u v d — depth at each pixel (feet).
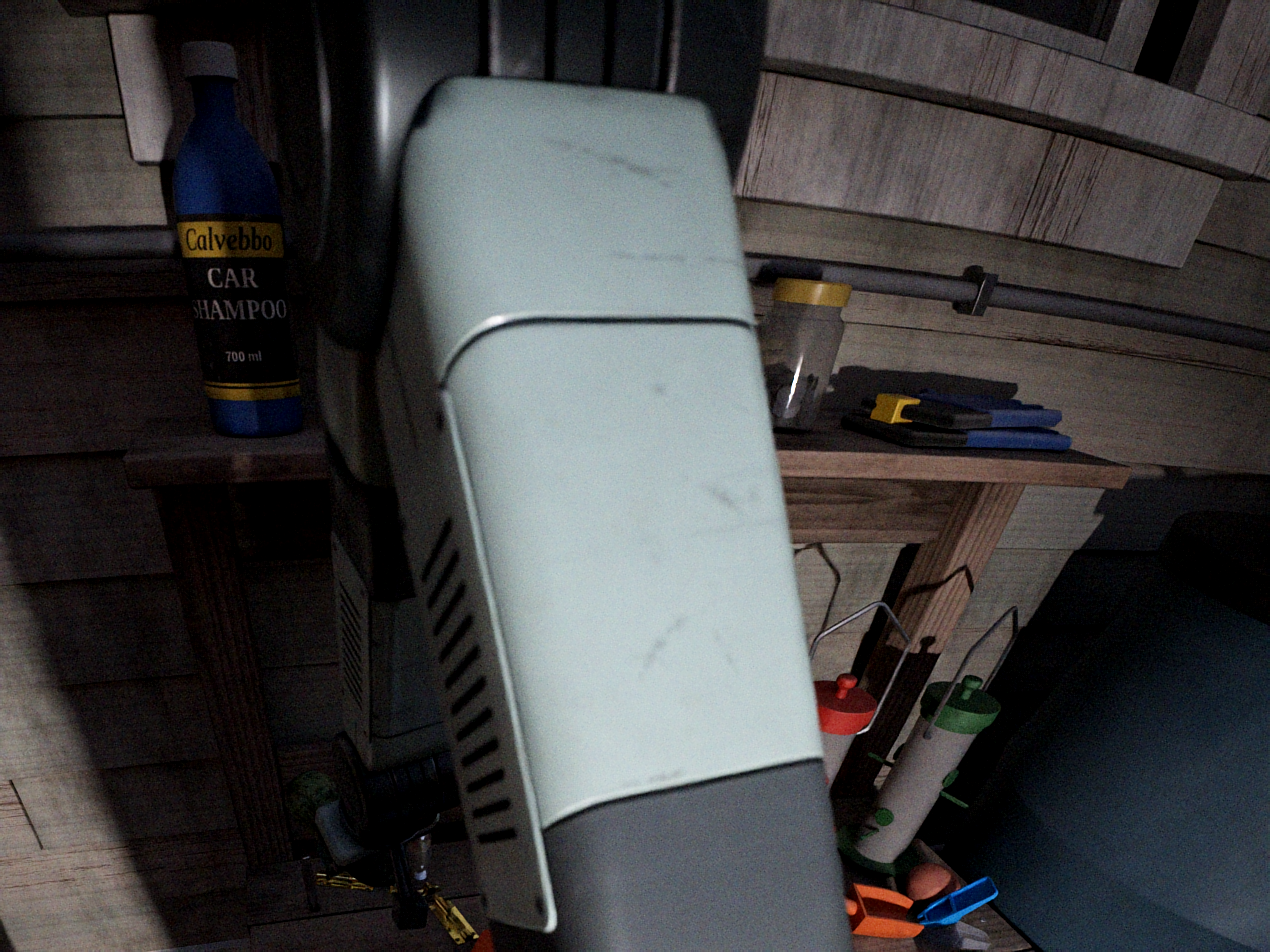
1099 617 3.391
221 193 1.370
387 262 0.462
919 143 1.845
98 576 2.305
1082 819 2.651
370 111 0.385
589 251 0.410
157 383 1.977
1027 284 2.237
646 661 0.452
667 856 0.470
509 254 0.398
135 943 3.562
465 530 0.458
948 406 2.072
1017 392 2.512
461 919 2.748
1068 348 2.435
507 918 0.588
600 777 0.452
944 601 2.751
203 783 3.001
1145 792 2.434
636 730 0.455
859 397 2.419
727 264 0.434
